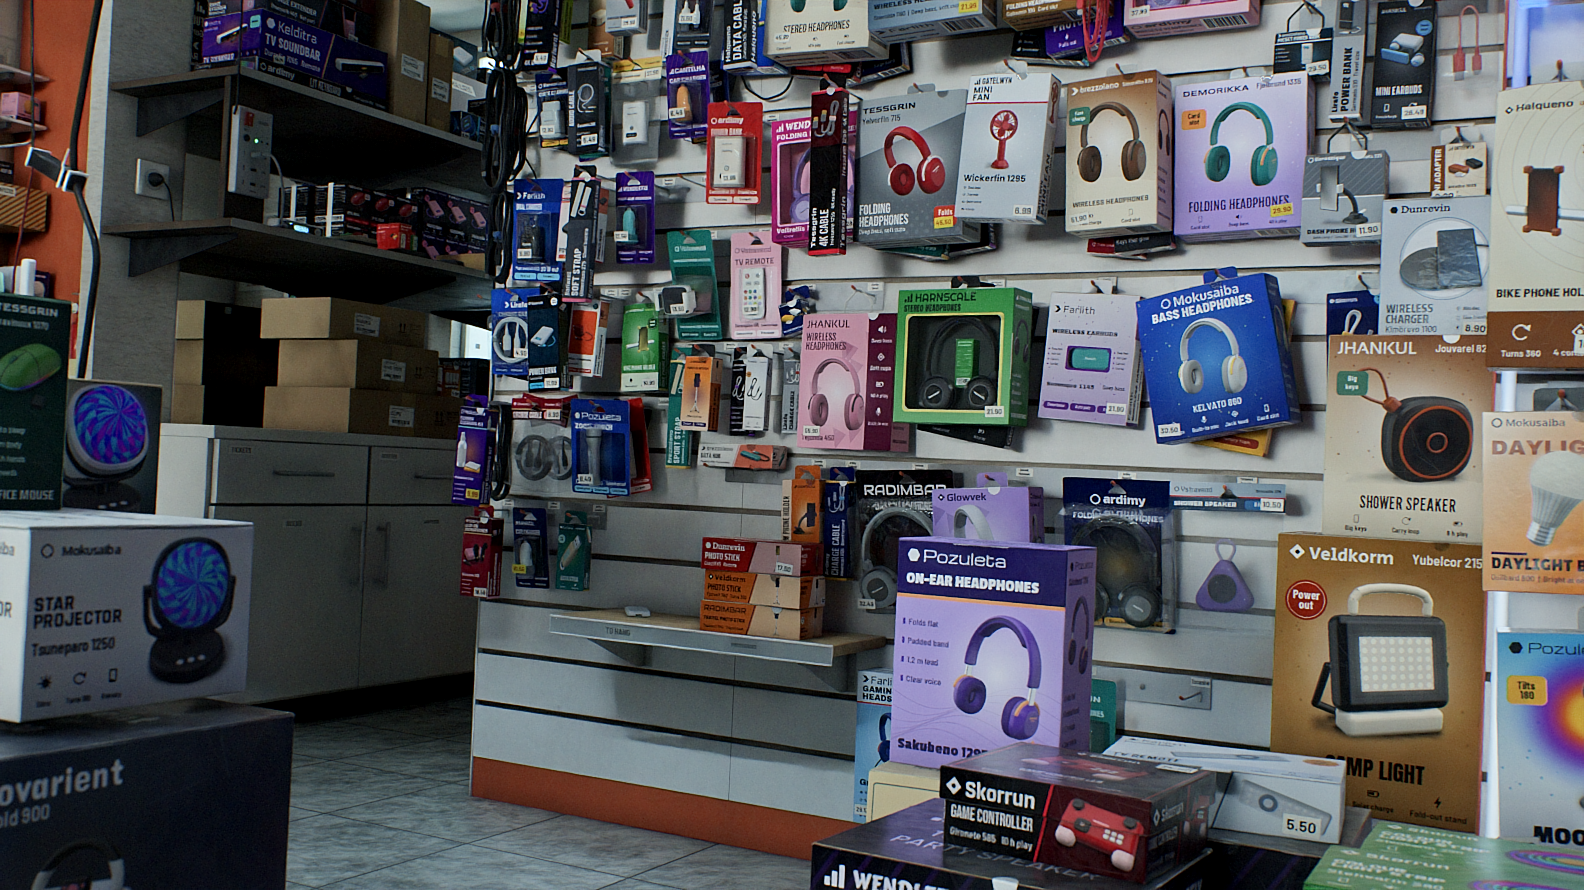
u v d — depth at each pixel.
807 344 2.415
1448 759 1.773
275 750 0.919
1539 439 1.356
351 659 3.585
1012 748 1.252
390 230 3.902
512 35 2.677
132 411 1.196
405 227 3.902
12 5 3.919
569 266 2.538
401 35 3.672
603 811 2.694
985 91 2.140
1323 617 1.851
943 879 1.090
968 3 2.139
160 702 0.900
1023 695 1.400
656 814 2.638
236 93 3.208
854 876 1.129
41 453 0.995
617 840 2.563
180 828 0.860
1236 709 2.154
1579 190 1.332
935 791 1.395
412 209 4.124
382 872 2.303
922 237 2.246
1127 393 2.169
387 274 3.965
